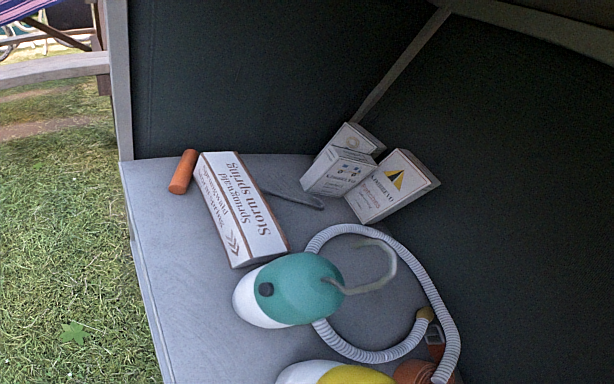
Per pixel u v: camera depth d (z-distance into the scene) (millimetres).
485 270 145
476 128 124
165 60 178
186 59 177
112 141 966
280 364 183
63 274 652
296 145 328
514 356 108
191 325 203
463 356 161
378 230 266
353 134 240
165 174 296
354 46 153
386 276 77
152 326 486
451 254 184
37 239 707
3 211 754
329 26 135
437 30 109
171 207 269
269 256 194
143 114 245
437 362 165
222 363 185
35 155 907
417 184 178
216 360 187
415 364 158
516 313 113
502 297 128
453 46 105
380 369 173
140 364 535
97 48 774
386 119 222
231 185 215
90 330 575
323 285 121
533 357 92
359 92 219
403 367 165
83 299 617
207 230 254
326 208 280
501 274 129
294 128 291
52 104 1181
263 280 148
